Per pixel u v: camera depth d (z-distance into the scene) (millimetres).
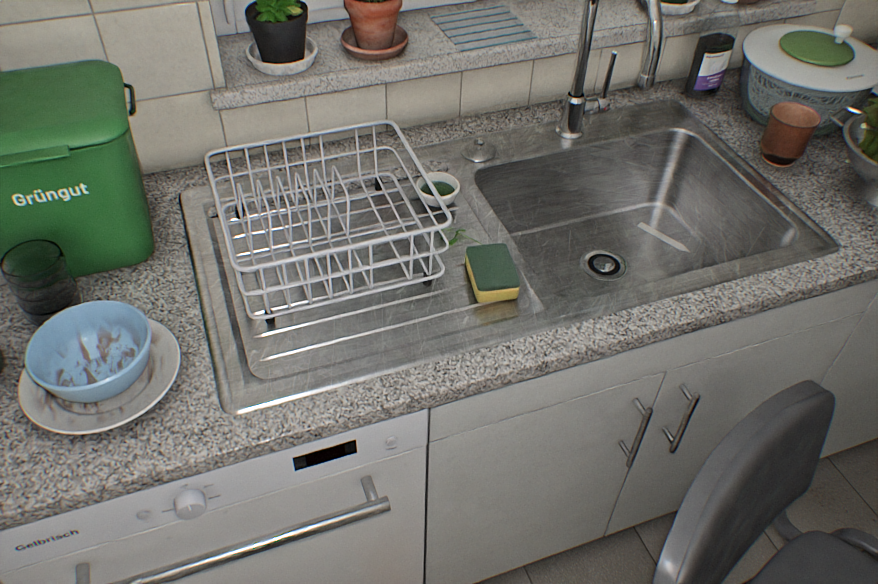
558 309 1088
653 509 1645
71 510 876
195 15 1152
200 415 943
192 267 1136
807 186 1325
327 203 1228
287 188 1284
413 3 1470
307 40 1333
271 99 1271
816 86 1331
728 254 1406
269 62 1284
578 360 1047
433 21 1446
